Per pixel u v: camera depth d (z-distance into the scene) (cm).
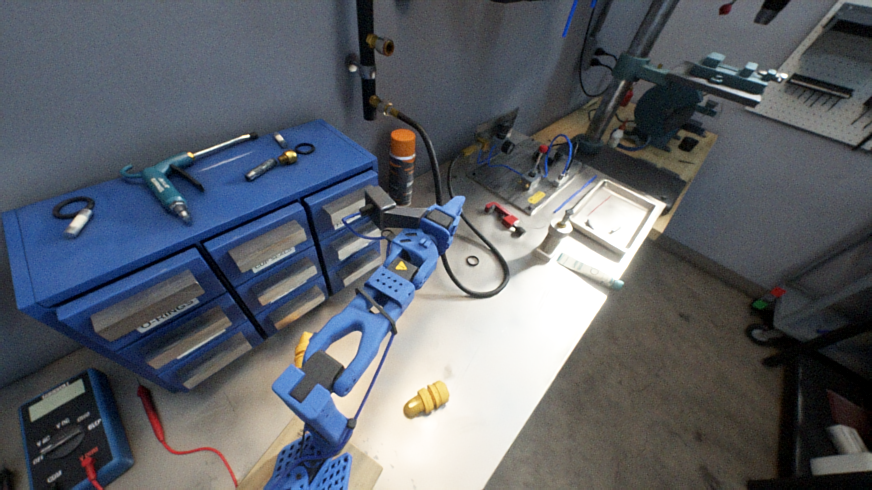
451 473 43.4
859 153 135.7
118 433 40.8
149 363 34.9
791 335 151.2
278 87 49.2
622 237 82.2
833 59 127.7
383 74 62.5
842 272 157.7
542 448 123.4
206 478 40.3
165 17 35.6
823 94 131.5
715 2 144.1
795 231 162.9
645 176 117.0
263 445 43.4
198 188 38.8
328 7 47.7
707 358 158.9
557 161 104.7
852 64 125.0
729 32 145.6
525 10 84.3
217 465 41.3
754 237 176.5
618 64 102.5
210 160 44.2
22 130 32.6
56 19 30.2
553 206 89.0
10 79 30.2
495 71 90.8
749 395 147.4
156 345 36.0
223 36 40.4
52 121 33.8
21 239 31.8
